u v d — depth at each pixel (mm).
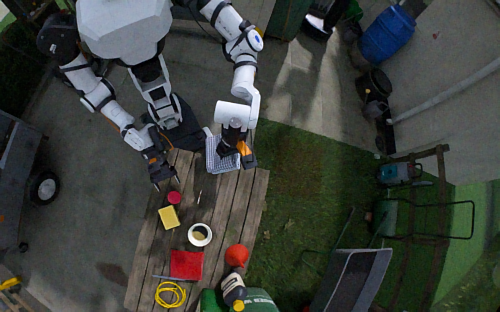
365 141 1614
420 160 1272
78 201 1463
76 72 435
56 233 1342
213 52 1977
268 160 1558
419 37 918
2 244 758
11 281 913
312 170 1513
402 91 1358
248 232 724
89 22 309
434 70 792
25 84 1638
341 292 770
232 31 461
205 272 668
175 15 2119
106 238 1363
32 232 1315
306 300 1130
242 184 792
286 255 1307
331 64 1979
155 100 957
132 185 1521
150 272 665
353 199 1382
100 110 593
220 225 737
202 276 662
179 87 1823
